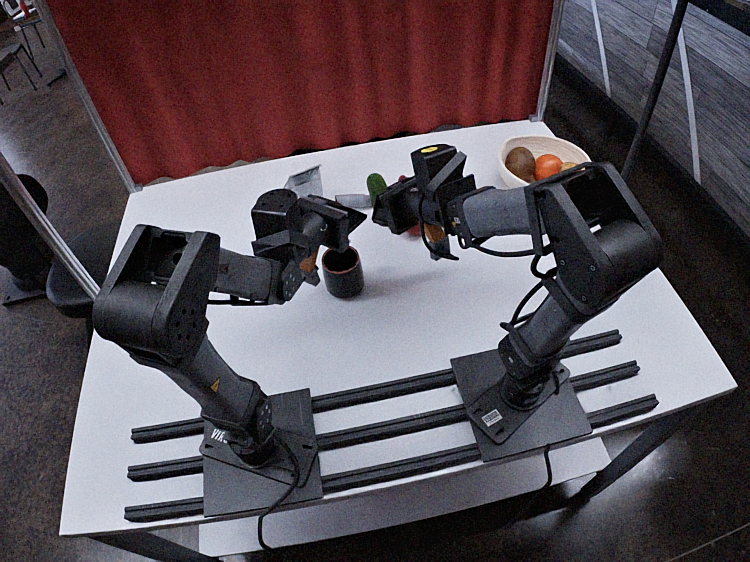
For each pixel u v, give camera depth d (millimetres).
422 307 889
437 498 1206
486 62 1164
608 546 1266
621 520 1311
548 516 1348
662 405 719
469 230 611
